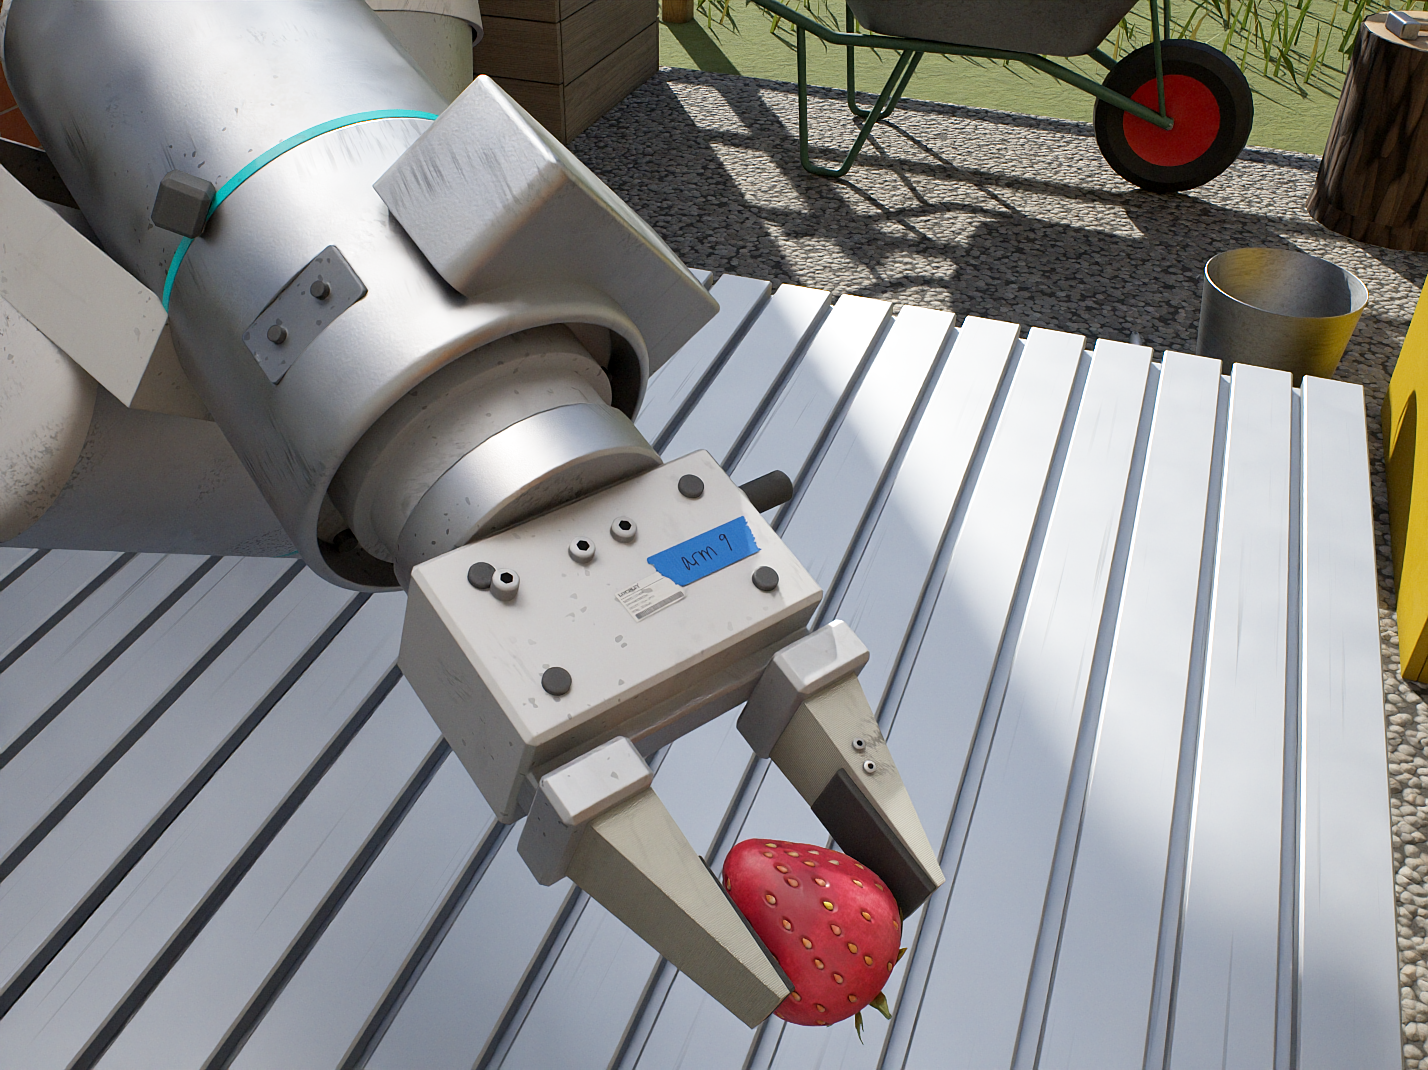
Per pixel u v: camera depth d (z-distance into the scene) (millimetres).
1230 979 581
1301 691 733
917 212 3256
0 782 662
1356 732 704
